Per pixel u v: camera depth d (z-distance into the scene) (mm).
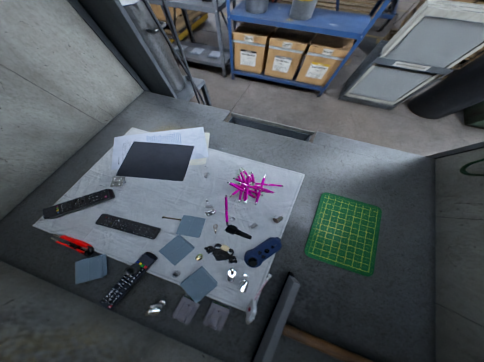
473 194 321
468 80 965
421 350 270
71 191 390
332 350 248
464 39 795
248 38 1093
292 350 270
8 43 267
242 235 324
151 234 333
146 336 267
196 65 1566
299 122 1256
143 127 475
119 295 287
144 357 236
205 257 328
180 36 1654
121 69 446
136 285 310
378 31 1818
